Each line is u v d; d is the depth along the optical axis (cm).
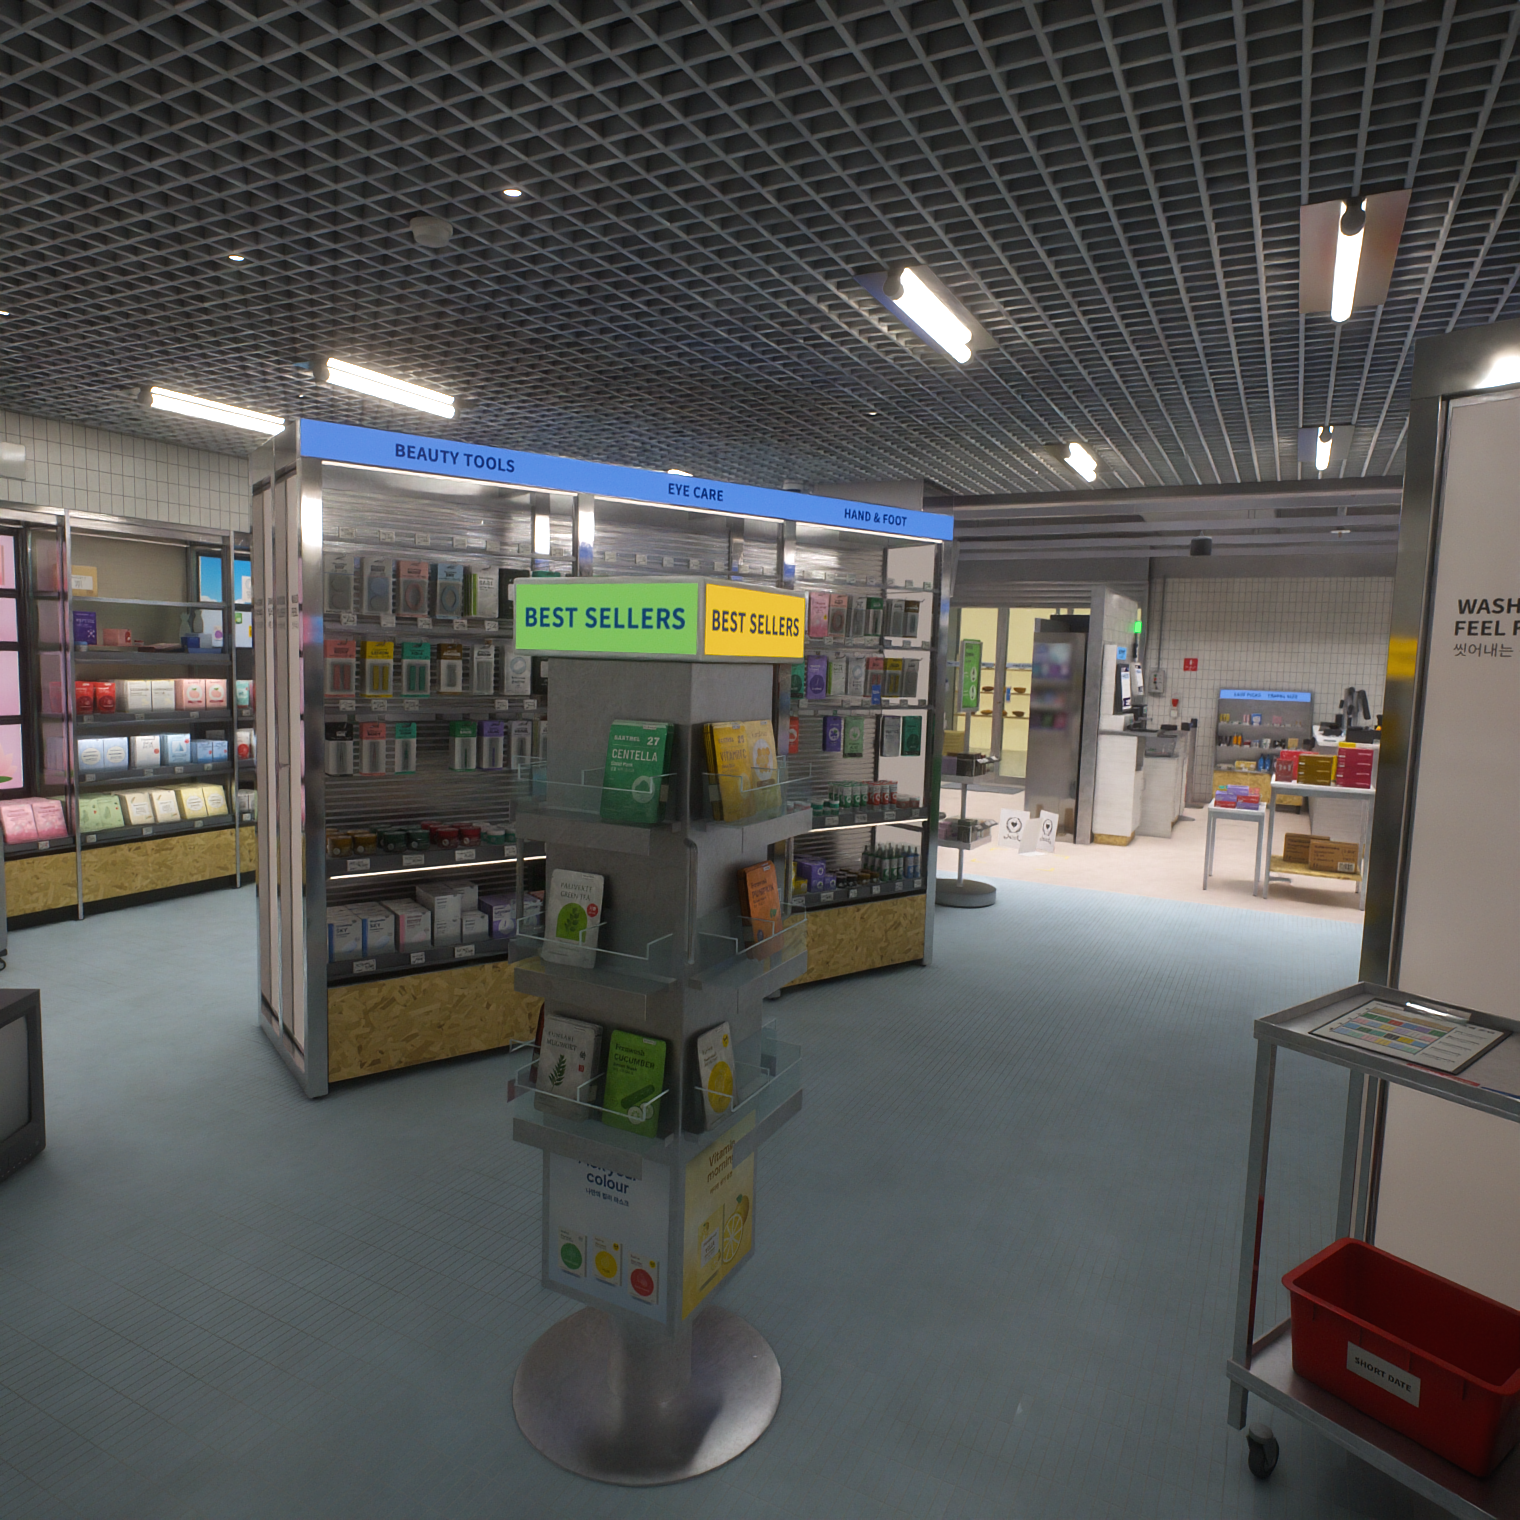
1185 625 1130.2
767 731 197.0
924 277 283.0
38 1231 254.0
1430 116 195.0
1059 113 202.4
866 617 468.8
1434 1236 213.5
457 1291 235.4
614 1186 189.5
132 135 217.2
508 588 361.4
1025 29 172.7
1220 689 1112.0
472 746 359.5
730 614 174.9
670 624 169.8
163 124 212.4
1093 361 359.2
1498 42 176.2
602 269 285.5
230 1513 173.7
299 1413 196.7
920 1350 220.0
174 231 268.0
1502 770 201.1
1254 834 927.6
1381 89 191.3
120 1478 180.3
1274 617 1089.0
